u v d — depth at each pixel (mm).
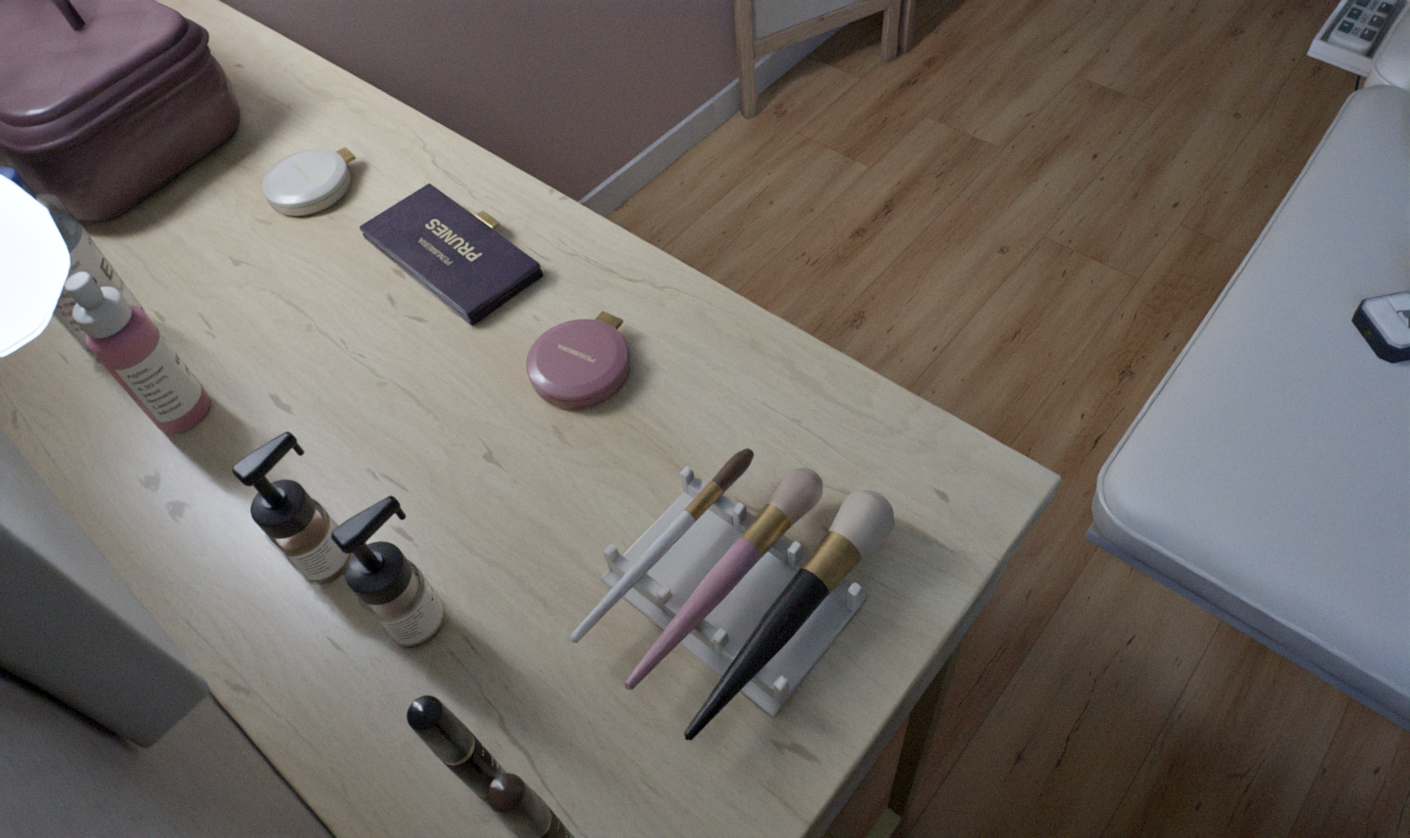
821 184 1950
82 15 826
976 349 1664
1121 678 1300
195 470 662
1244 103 2038
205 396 691
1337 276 901
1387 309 844
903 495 620
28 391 716
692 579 587
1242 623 773
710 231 1883
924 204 1897
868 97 2117
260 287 769
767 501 622
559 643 571
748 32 1930
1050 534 1439
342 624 586
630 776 522
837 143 2027
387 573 522
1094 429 1549
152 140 812
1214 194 1870
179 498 649
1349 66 1285
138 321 620
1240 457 785
